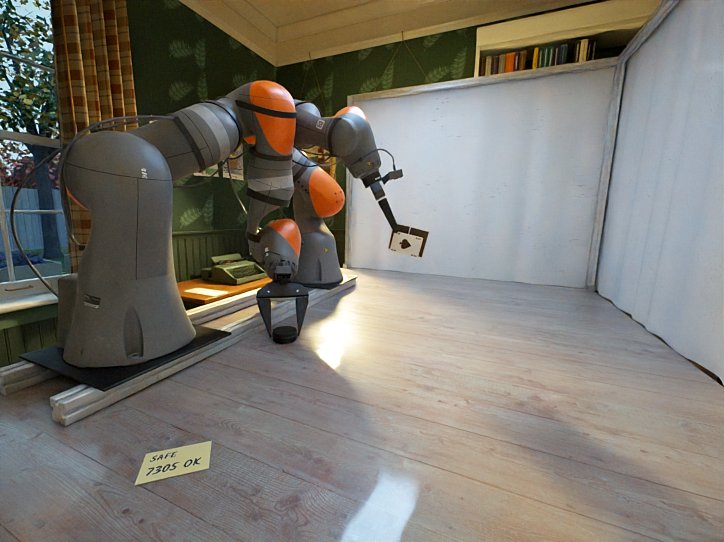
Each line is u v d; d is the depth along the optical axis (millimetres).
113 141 574
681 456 461
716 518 366
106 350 596
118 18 1579
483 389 630
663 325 918
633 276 1139
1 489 387
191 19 2058
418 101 1745
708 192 761
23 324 1430
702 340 751
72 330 619
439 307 1187
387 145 1847
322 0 2368
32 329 1458
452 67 2264
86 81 1478
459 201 1732
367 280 1647
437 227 1802
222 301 1074
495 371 705
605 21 1665
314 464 435
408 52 2371
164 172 627
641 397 612
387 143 1845
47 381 631
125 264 607
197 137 715
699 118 833
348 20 2499
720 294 708
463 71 2238
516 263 1669
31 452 447
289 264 950
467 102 1651
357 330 938
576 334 937
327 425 515
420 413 551
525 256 1643
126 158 571
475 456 454
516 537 341
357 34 2508
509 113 1583
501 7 2096
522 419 539
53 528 341
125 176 567
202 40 2144
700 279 763
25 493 383
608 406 581
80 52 1407
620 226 1296
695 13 892
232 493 388
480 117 1632
